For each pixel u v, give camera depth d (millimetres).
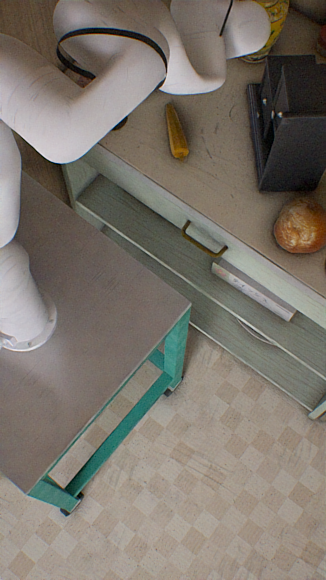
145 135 1292
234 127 1299
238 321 1903
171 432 1871
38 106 722
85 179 1686
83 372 1207
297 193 1252
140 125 1299
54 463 1179
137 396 1905
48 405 1186
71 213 1314
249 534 1782
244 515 1799
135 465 1840
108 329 1235
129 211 1701
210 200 1245
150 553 1764
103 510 1800
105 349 1222
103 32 745
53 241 1294
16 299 1036
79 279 1267
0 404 1186
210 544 1773
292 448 1859
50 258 1281
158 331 1234
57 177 1613
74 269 1274
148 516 1796
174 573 1748
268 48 1315
